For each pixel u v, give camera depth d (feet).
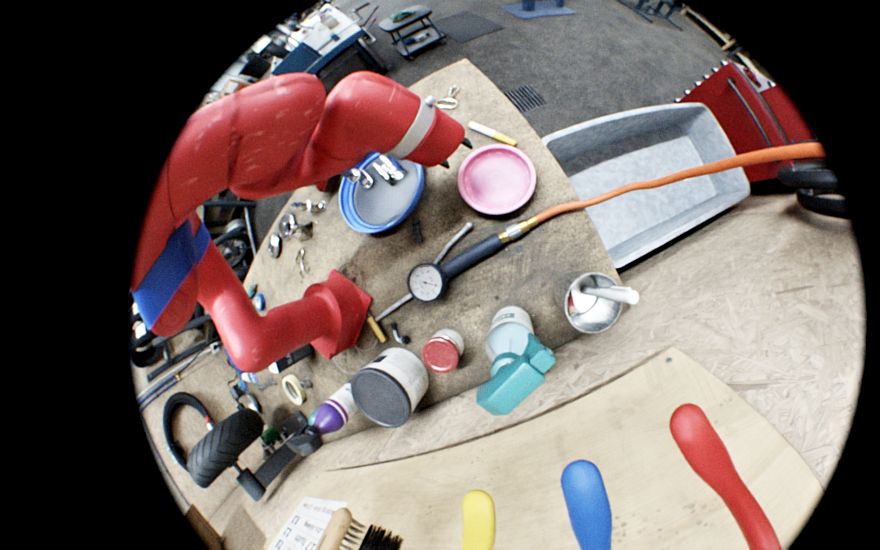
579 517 0.277
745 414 0.291
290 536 0.473
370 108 0.374
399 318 1.400
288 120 0.198
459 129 0.655
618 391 0.696
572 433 0.649
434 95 0.975
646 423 0.510
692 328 0.764
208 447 0.481
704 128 1.235
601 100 2.907
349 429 1.760
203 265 0.346
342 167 0.554
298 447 0.860
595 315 1.164
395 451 1.180
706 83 0.757
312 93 0.198
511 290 1.297
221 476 1.411
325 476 1.082
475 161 1.066
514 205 1.080
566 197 1.129
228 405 2.691
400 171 1.081
